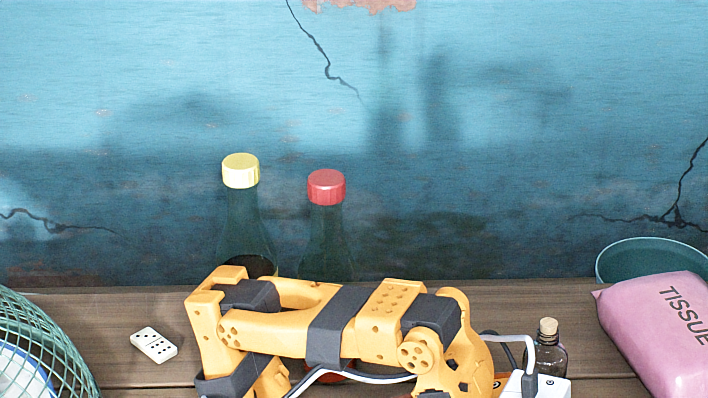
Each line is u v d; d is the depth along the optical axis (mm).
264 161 1935
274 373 882
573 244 2039
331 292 810
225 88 1864
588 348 1183
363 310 768
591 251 2048
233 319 800
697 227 2028
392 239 2022
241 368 842
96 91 1860
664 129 1926
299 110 1889
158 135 1904
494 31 1827
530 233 2024
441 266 2055
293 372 1154
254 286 831
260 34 1818
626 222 2018
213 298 819
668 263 1692
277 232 2008
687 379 1069
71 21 1798
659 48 1851
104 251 2018
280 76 1856
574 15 1817
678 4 1813
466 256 2045
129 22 1802
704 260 1646
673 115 1913
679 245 1673
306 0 1792
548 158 1948
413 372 747
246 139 1913
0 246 2006
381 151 1932
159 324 1216
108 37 1813
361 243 2025
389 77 1863
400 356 746
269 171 1945
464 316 779
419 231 2015
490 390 778
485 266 2057
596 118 1912
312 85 1866
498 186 1973
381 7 1801
